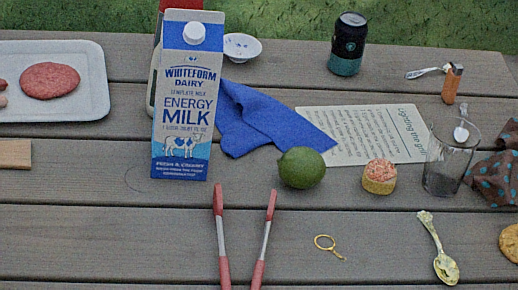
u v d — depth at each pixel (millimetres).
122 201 1527
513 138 1676
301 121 1721
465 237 1562
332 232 1534
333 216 1561
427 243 1541
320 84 1816
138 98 1719
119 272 1417
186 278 1427
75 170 1564
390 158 1681
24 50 1767
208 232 1500
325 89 1816
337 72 1834
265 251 1458
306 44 1907
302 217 1550
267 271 1456
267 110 1733
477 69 1922
